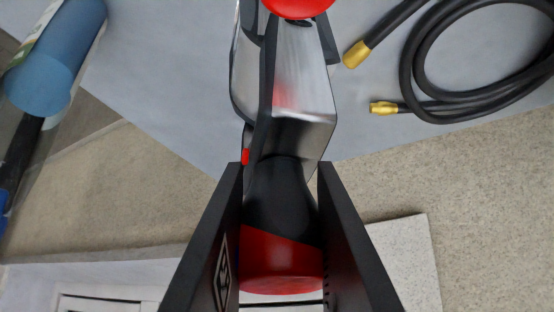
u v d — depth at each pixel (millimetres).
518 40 276
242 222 98
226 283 67
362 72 329
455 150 472
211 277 54
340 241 64
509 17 253
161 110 378
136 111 377
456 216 427
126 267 697
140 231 724
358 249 54
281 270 84
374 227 464
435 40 286
